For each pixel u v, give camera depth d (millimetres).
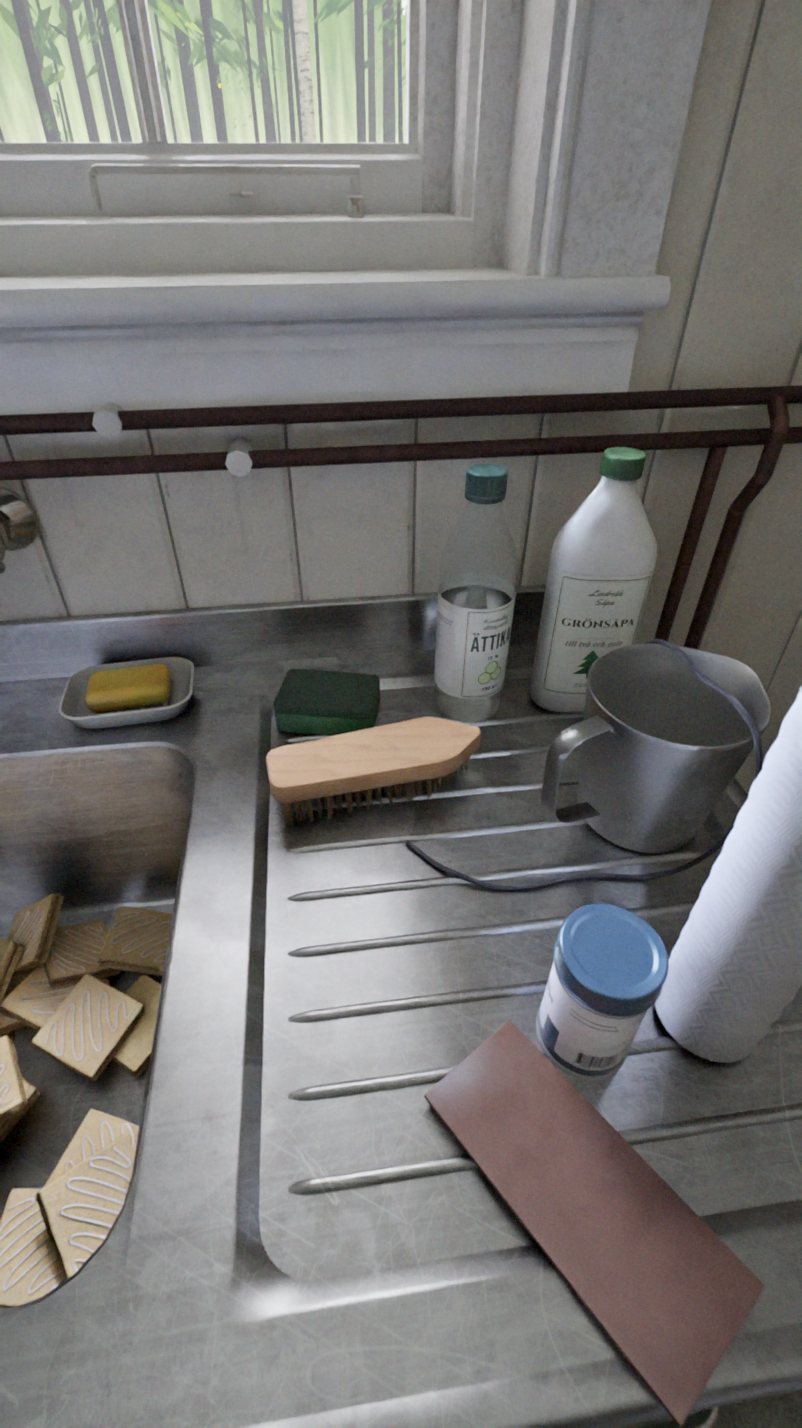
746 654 812
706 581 700
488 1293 301
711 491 629
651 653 520
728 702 500
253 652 702
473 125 540
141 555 635
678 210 517
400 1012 412
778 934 305
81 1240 464
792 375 612
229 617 672
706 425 626
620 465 505
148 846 682
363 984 426
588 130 468
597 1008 331
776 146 499
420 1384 278
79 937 665
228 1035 395
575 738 436
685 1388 271
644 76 453
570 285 511
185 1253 313
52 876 689
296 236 563
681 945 372
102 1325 293
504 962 438
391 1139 356
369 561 669
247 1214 327
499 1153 341
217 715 639
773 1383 277
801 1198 334
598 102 458
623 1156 339
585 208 495
